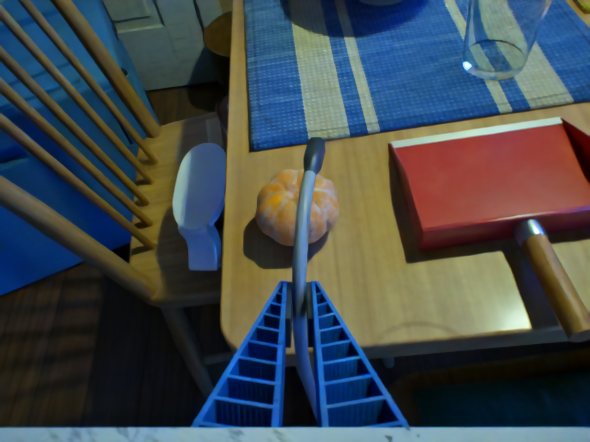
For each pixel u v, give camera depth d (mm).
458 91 409
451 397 530
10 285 1224
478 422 507
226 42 1447
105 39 990
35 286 1258
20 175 992
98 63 743
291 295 183
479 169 361
